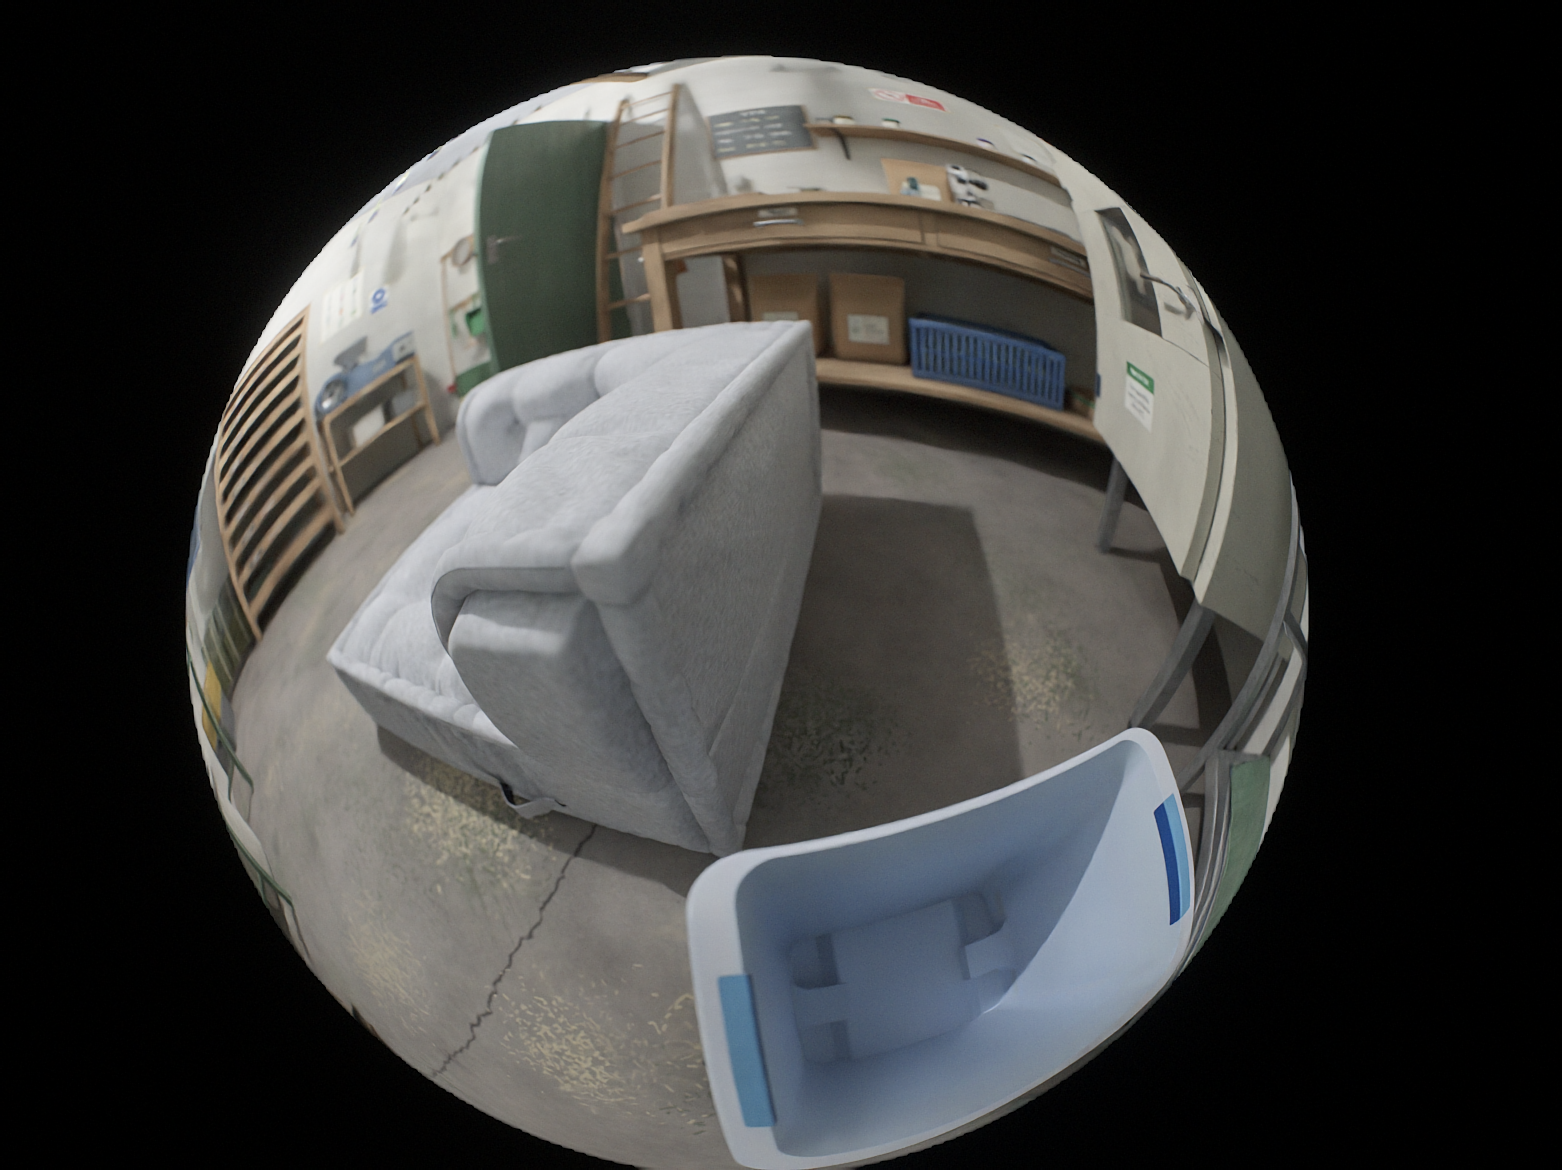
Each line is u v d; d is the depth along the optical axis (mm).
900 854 240
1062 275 622
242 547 830
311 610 1144
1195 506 292
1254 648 361
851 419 1510
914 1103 100
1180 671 402
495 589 258
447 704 470
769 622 564
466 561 249
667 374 518
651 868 518
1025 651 699
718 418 347
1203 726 461
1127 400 486
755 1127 75
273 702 771
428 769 634
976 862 309
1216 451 212
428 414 2186
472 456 939
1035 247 602
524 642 253
